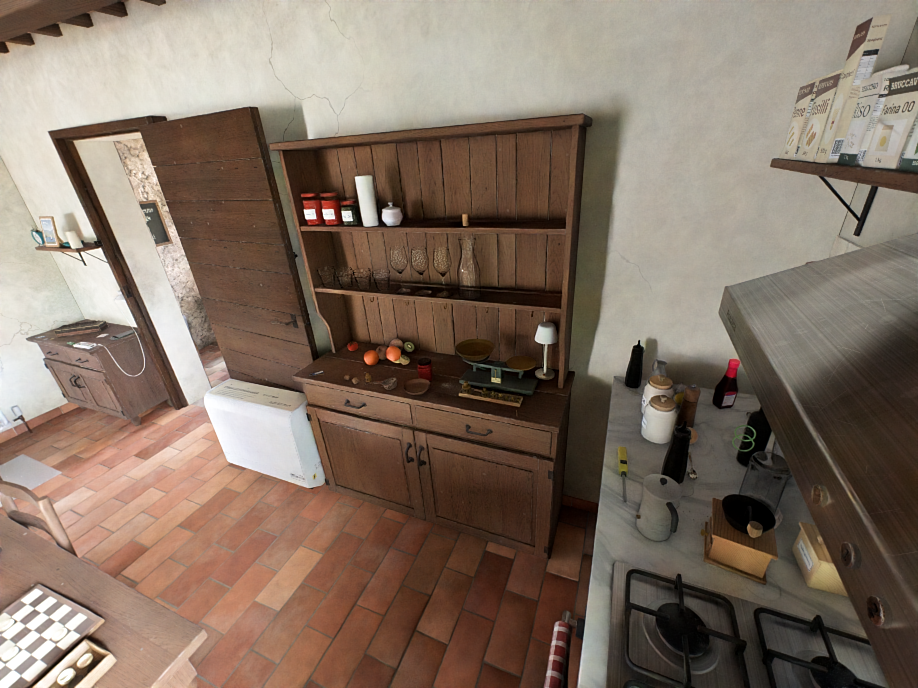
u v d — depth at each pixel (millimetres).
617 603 870
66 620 1038
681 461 1130
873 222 1100
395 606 1769
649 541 1007
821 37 1102
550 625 1661
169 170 2064
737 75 1201
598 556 978
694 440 1297
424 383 1786
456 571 1904
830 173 850
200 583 1922
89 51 2137
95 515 2348
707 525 1019
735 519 937
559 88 1389
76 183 2549
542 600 1755
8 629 1026
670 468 1153
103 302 3211
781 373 384
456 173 1642
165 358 3172
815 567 863
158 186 3870
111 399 3019
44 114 2500
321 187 1917
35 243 3109
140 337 3075
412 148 1668
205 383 3511
